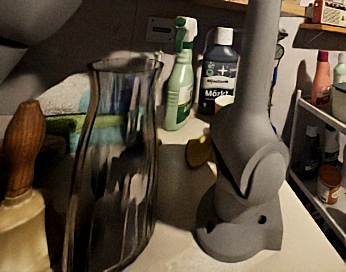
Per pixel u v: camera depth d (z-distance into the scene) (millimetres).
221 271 156
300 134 873
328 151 804
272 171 171
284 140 821
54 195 195
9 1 84
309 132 754
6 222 125
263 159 171
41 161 192
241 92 204
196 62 608
